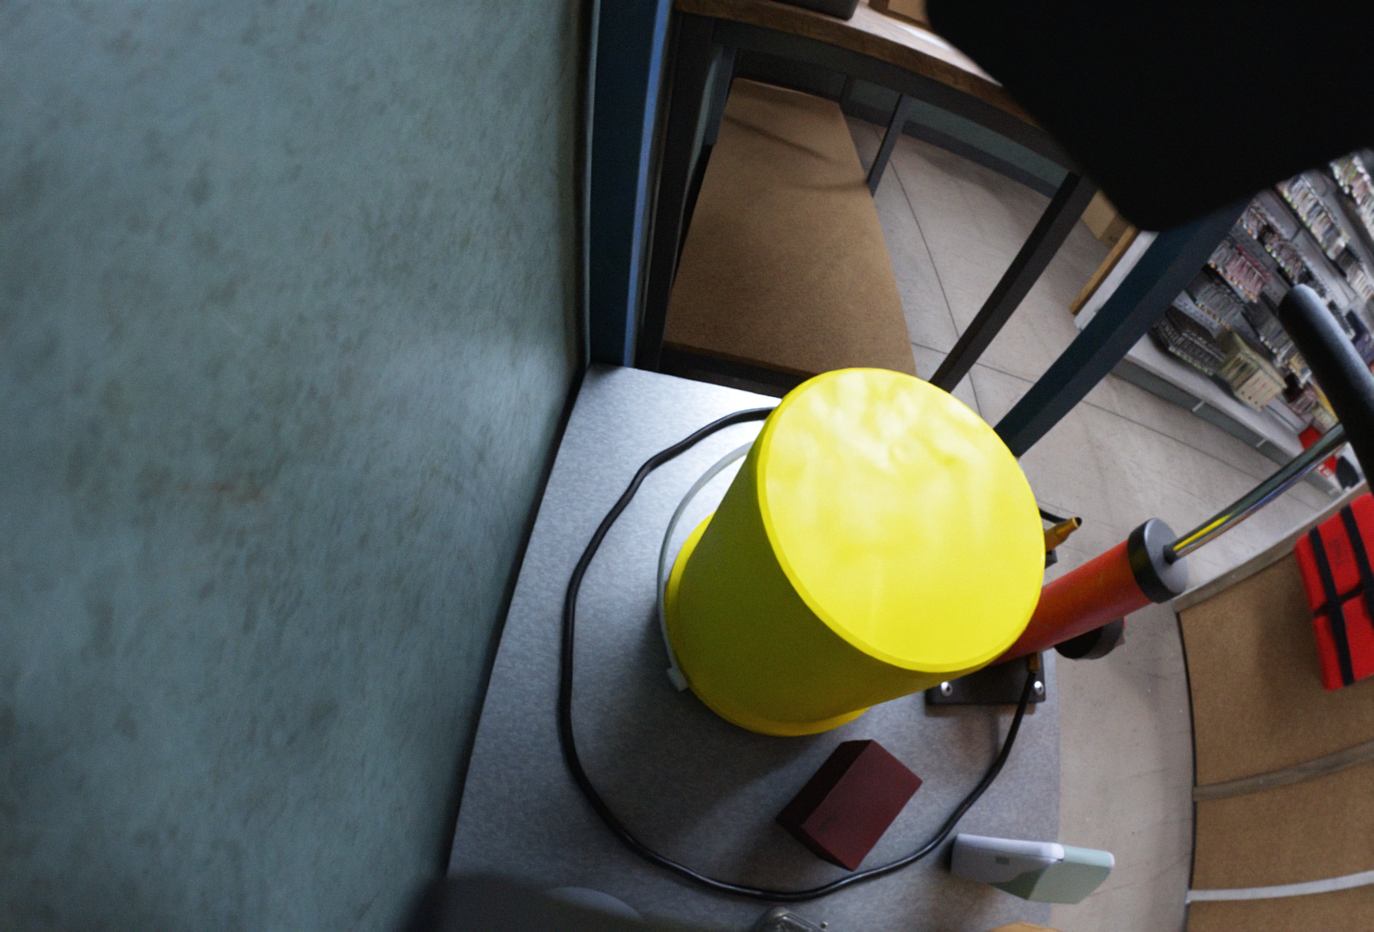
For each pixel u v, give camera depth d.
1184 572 0.192
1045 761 0.306
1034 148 0.502
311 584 0.124
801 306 1.081
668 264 0.795
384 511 0.167
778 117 1.824
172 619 0.067
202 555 0.078
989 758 0.308
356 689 0.153
